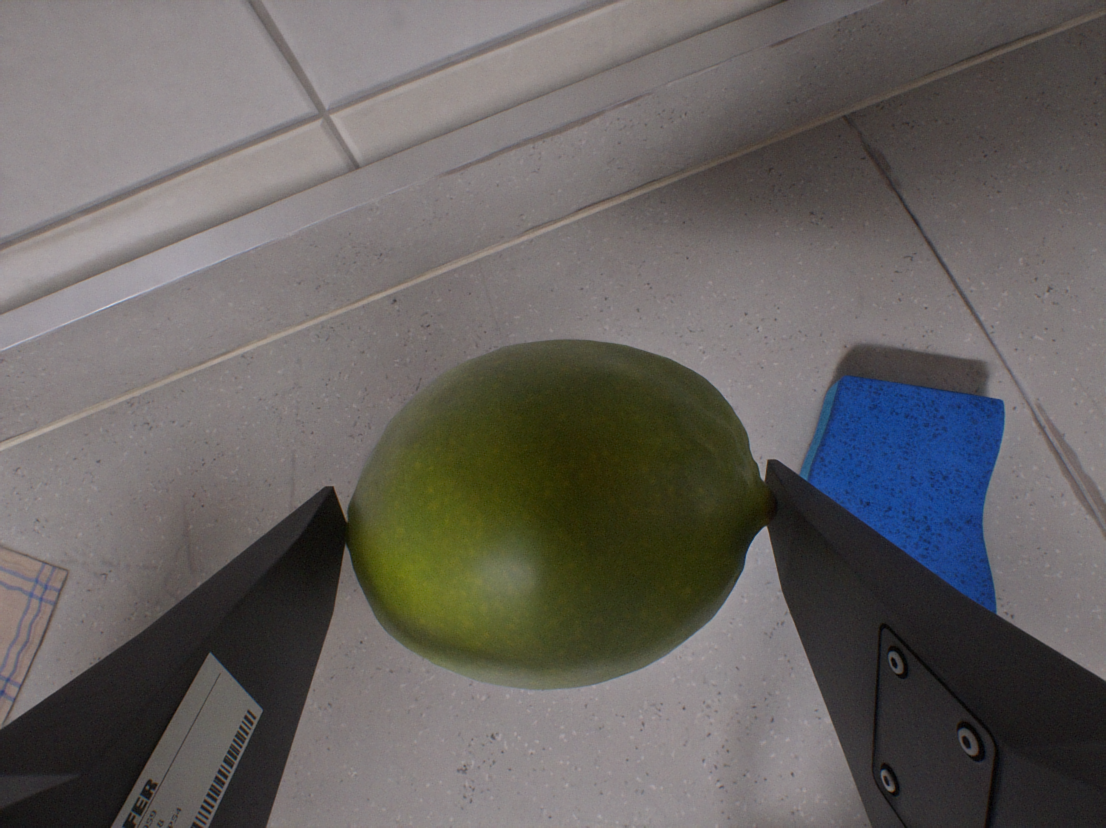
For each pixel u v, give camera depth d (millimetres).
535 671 90
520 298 327
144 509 320
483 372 99
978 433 259
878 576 79
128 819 68
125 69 203
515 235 333
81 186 236
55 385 307
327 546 109
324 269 301
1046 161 315
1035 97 325
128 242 269
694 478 87
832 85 311
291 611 97
